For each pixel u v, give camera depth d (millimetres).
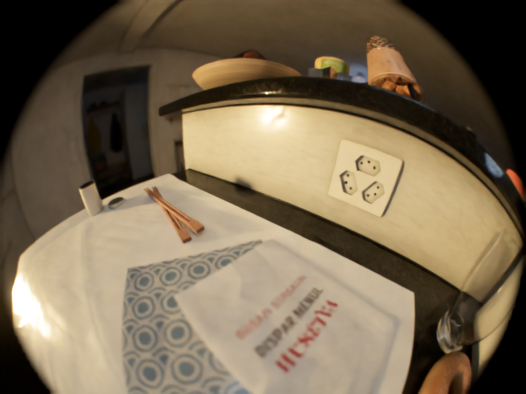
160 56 1027
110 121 1956
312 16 504
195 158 402
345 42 803
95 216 207
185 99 243
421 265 168
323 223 246
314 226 236
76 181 1028
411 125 88
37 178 473
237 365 83
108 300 103
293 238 207
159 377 65
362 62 1116
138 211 234
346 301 132
